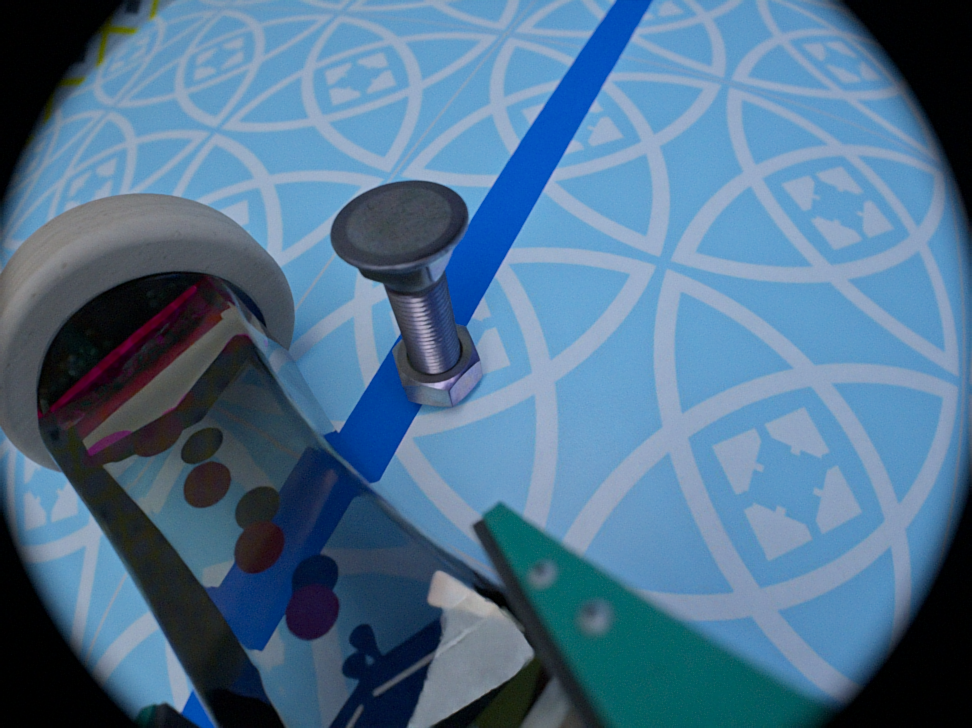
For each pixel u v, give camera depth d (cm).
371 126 18.2
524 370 12.9
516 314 13.7
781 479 10.9
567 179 15.8
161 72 23.1
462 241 15.1
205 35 24.2
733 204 14.7
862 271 13.1
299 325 14.4
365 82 19.6
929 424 10.9
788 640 9.4
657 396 12.2
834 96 16.6
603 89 17.7
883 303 12.6
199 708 9.9
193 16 26.0
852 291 12.9
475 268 14.6
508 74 18.7
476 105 18.0
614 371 12.6
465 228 8.1
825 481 10.8
